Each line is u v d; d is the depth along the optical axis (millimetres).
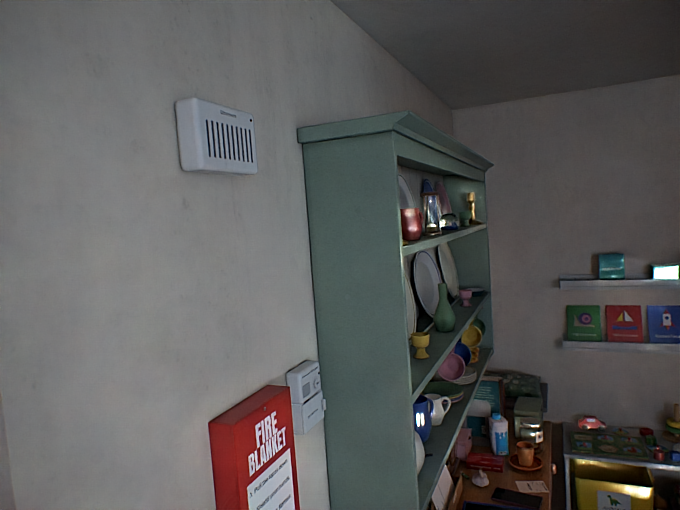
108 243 589
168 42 695
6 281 479
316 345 1080
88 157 568
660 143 2291
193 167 695
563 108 2437
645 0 1360
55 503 516
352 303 1037
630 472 2428
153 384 646
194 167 695
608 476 2468
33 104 510
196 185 738
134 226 626
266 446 800
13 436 479
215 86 788
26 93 504
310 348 1053
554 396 2585
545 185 2503
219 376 771
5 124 483
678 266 2236
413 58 1718
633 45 1755
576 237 2470
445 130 2466
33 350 501
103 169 587
